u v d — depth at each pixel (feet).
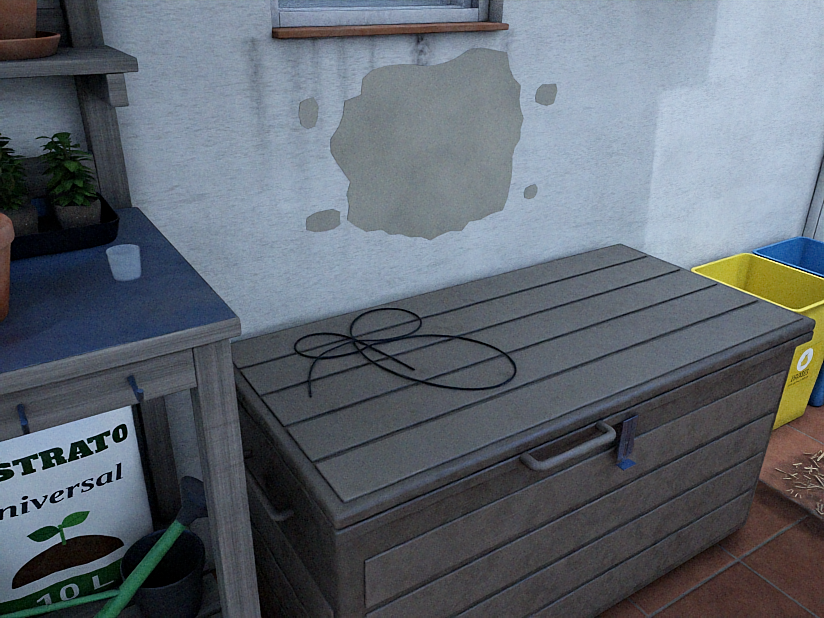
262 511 4.061
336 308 4.842
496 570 3.785
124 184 3.630
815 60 6.796
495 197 5.243
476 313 4.669
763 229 7.441
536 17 4.834
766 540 5.451
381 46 4.291
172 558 3.986
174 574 4.020
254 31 3.851
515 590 3.965
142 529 4.038
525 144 5.211
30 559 3.680
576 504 3.975
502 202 5.300
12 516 3.537
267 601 4.470
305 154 4.286
